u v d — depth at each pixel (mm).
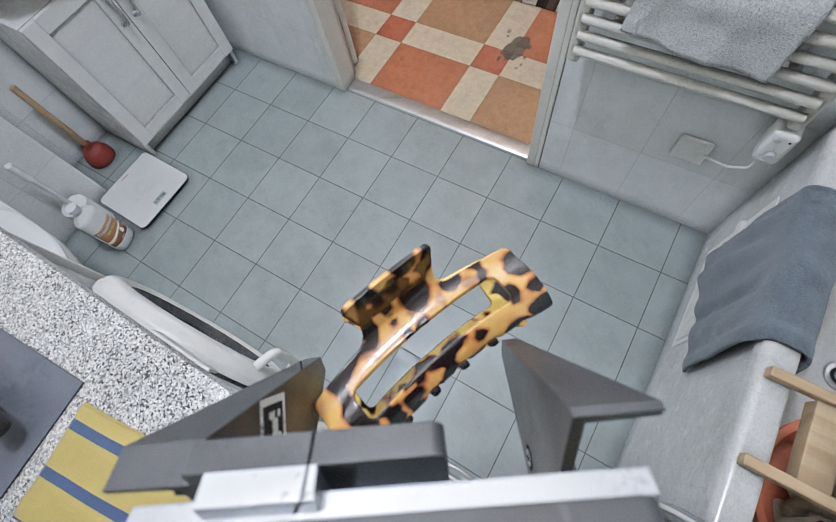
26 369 503
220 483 83
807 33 717
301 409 159
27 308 537
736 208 1246
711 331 942
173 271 1575
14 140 1398
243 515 82
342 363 1375
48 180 1536
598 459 1192
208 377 479
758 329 756
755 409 703
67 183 1595
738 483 668
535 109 1663
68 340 514
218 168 1731
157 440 98
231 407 120
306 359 187
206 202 1675
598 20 901
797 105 921
